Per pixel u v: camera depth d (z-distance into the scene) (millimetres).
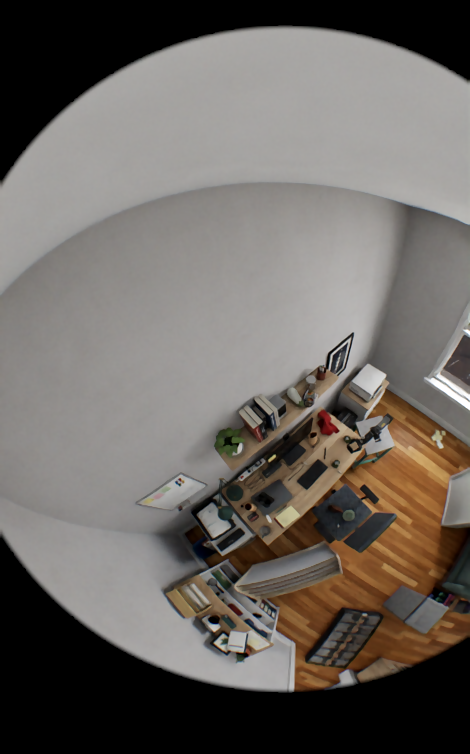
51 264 218
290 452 1805
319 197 714
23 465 218
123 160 70
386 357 2842
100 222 273
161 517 1135
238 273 689
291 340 1168
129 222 334
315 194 690
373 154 145
